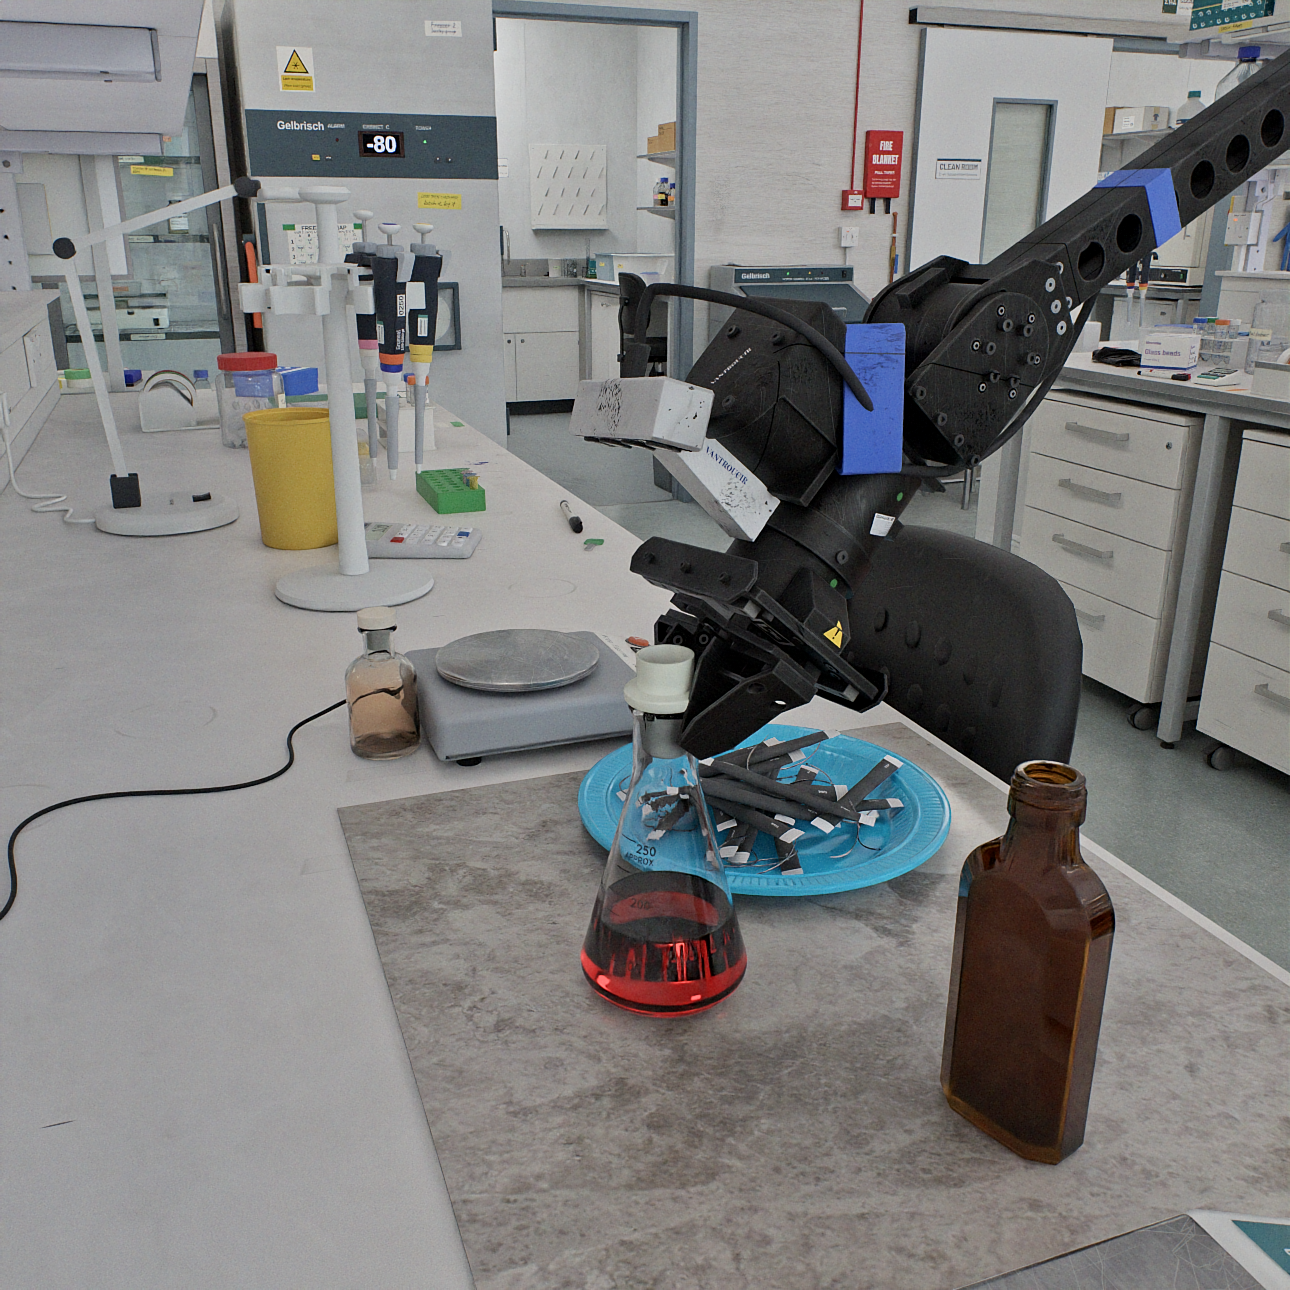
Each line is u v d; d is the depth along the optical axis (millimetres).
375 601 1181
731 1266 436
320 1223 458
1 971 612
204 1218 461
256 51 3804
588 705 849
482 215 4191
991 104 5636
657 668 531
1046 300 555
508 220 8525
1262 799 2801
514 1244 445
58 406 2500
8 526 1511
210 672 1020
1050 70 5686
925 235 5726
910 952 624
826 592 524
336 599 1178
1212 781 2891
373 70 3935
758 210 5472
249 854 726
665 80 8063
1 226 2451
